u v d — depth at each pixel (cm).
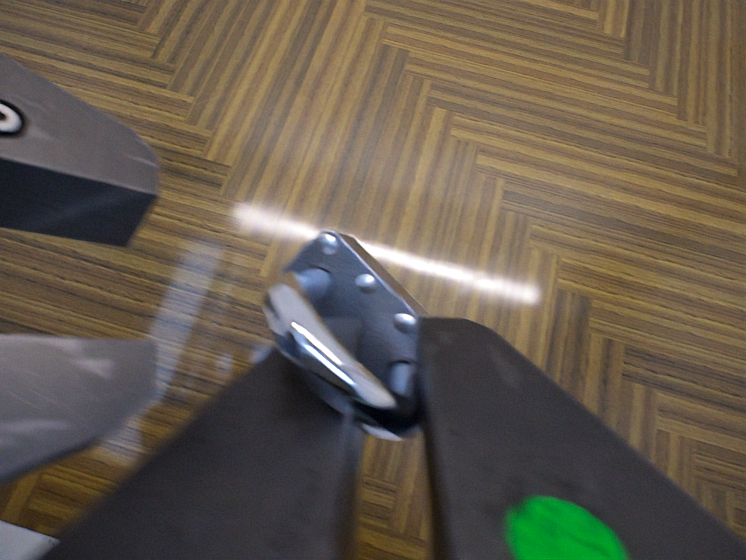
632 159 33.4
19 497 24.2
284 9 36.7
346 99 34.0
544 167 32.8
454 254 30.2
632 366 28.2
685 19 38.4
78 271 28.6
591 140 33.8
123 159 8.9
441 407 7.1
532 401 7.2
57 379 6.8
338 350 7.0
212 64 34.5
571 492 5.5
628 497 5.5
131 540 5.1
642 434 26.8
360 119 33.4
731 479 26.2
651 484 5.6
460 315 28.8
